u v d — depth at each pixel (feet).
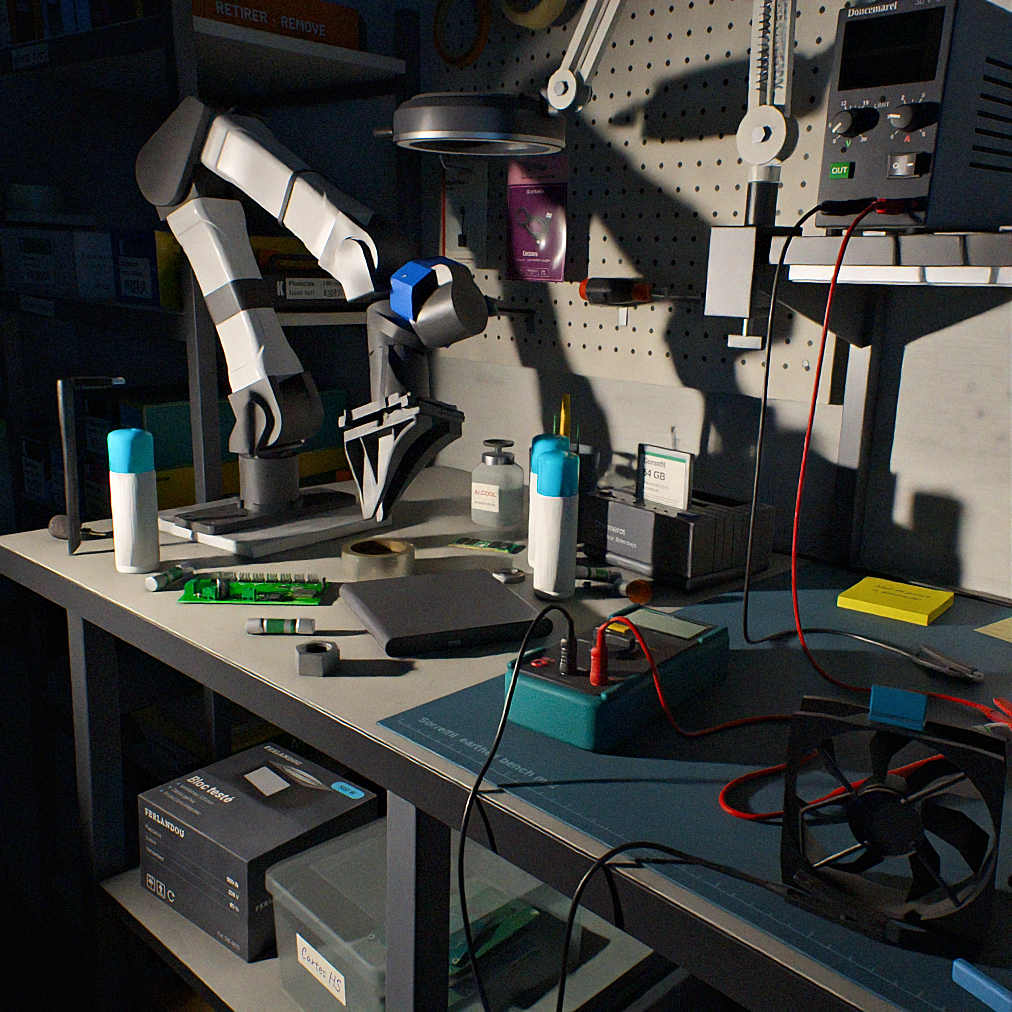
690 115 3.751
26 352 8.308
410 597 2.947
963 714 2.425
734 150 3.649
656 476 3.394
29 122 7.595
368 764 2.253
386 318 3.349
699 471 4.020
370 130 5.075
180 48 3.945
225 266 3.651
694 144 3.756
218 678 2.665
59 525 3.591
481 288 4.613
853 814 1.678
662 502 3.388
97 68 5.003
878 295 3.336
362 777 4.632
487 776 2.063
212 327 4.209
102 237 4.937
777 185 2.750
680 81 3.761
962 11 2.382
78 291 4.901
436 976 2.691
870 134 2.514
